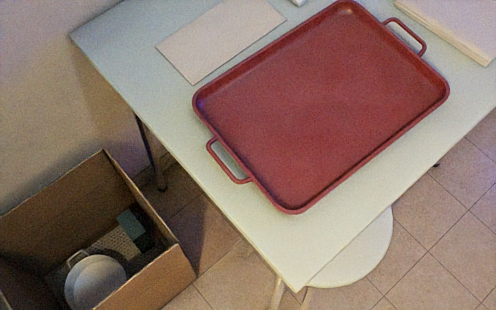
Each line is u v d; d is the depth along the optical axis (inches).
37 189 46.17
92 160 45.01
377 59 33.40
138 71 32.86
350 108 31.67
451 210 60.16
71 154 45.94
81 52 37.25
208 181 29.42
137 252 56.66
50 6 32.22
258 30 34.37
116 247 57.13
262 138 30.63
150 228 58.18
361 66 33.13
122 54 33.46
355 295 55.56
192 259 57.15
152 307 51.38
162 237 57.92
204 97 31.70
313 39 34.09
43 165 44.13
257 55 32.55
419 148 30.56
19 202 45.65
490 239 58.61
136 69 32.93
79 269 54.61
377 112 31.56
